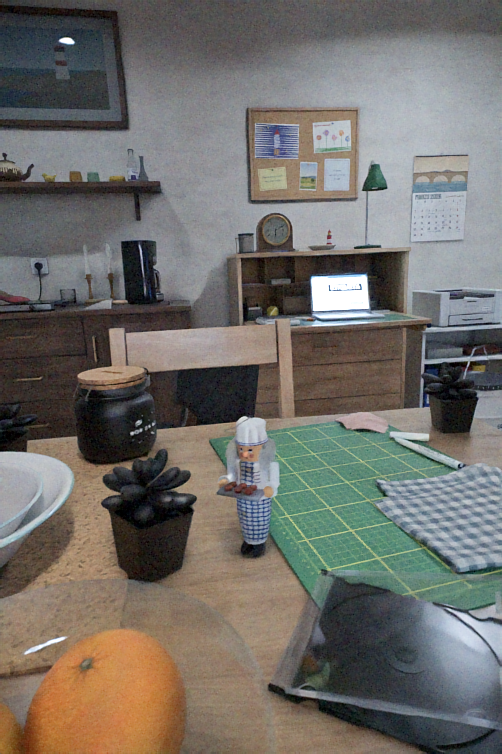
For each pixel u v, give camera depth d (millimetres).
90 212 2673
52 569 452
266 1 2581
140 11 2510
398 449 702
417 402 2774
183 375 1733
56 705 218
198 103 2635
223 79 2628
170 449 743
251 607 396
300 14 2616
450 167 2895
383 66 2729
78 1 2465
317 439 754
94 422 666
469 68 2798
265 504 453
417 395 2768
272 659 344
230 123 2678
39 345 2349
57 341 2356
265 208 2799
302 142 2741
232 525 519
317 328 2206
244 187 2759
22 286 2705
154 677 232
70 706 216
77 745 208
